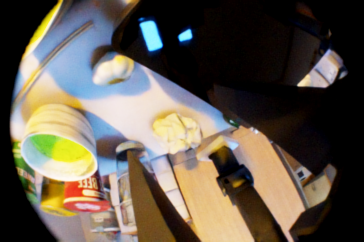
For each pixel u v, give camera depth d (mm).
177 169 1506
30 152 134
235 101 78
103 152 287
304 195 2357
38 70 120
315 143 53
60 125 128
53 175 170
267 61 145
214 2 85
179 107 267
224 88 78
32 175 167
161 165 1717
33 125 109
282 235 177
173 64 117
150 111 251
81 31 117
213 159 407
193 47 111
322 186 1754
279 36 121
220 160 388
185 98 256
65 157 195
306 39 131
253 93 65
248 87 69
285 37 124
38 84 133
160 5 78
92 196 208
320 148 52
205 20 95
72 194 191
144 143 310
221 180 359
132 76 192
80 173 196
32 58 104
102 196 229
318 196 1860
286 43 131
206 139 1641
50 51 115
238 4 88
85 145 150
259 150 1457
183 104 265
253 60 138
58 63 132
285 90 57
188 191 1362
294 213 991
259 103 67
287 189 1156
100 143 265
